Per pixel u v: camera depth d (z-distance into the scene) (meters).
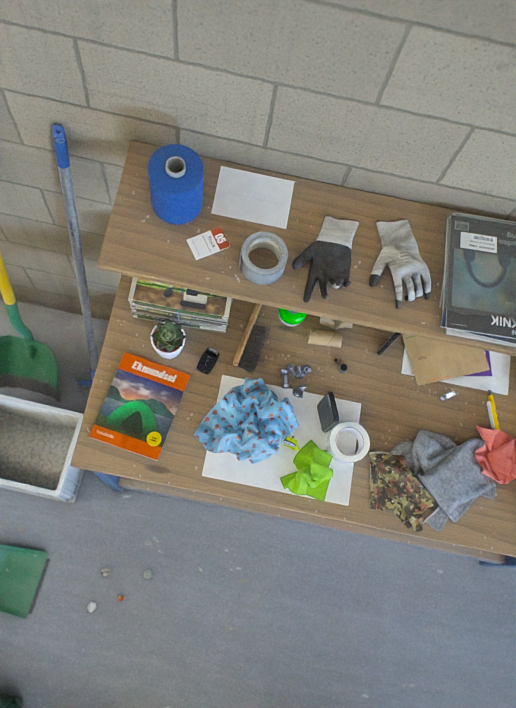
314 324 1.917
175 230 1.447
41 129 1.540
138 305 1.779
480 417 1.876
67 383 2.664
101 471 1.739
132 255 1.420
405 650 2.475
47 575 2.444
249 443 1.733
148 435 1.762
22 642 2.371
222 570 2.502
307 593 2.504
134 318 1.874
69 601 2.424
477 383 1.904
